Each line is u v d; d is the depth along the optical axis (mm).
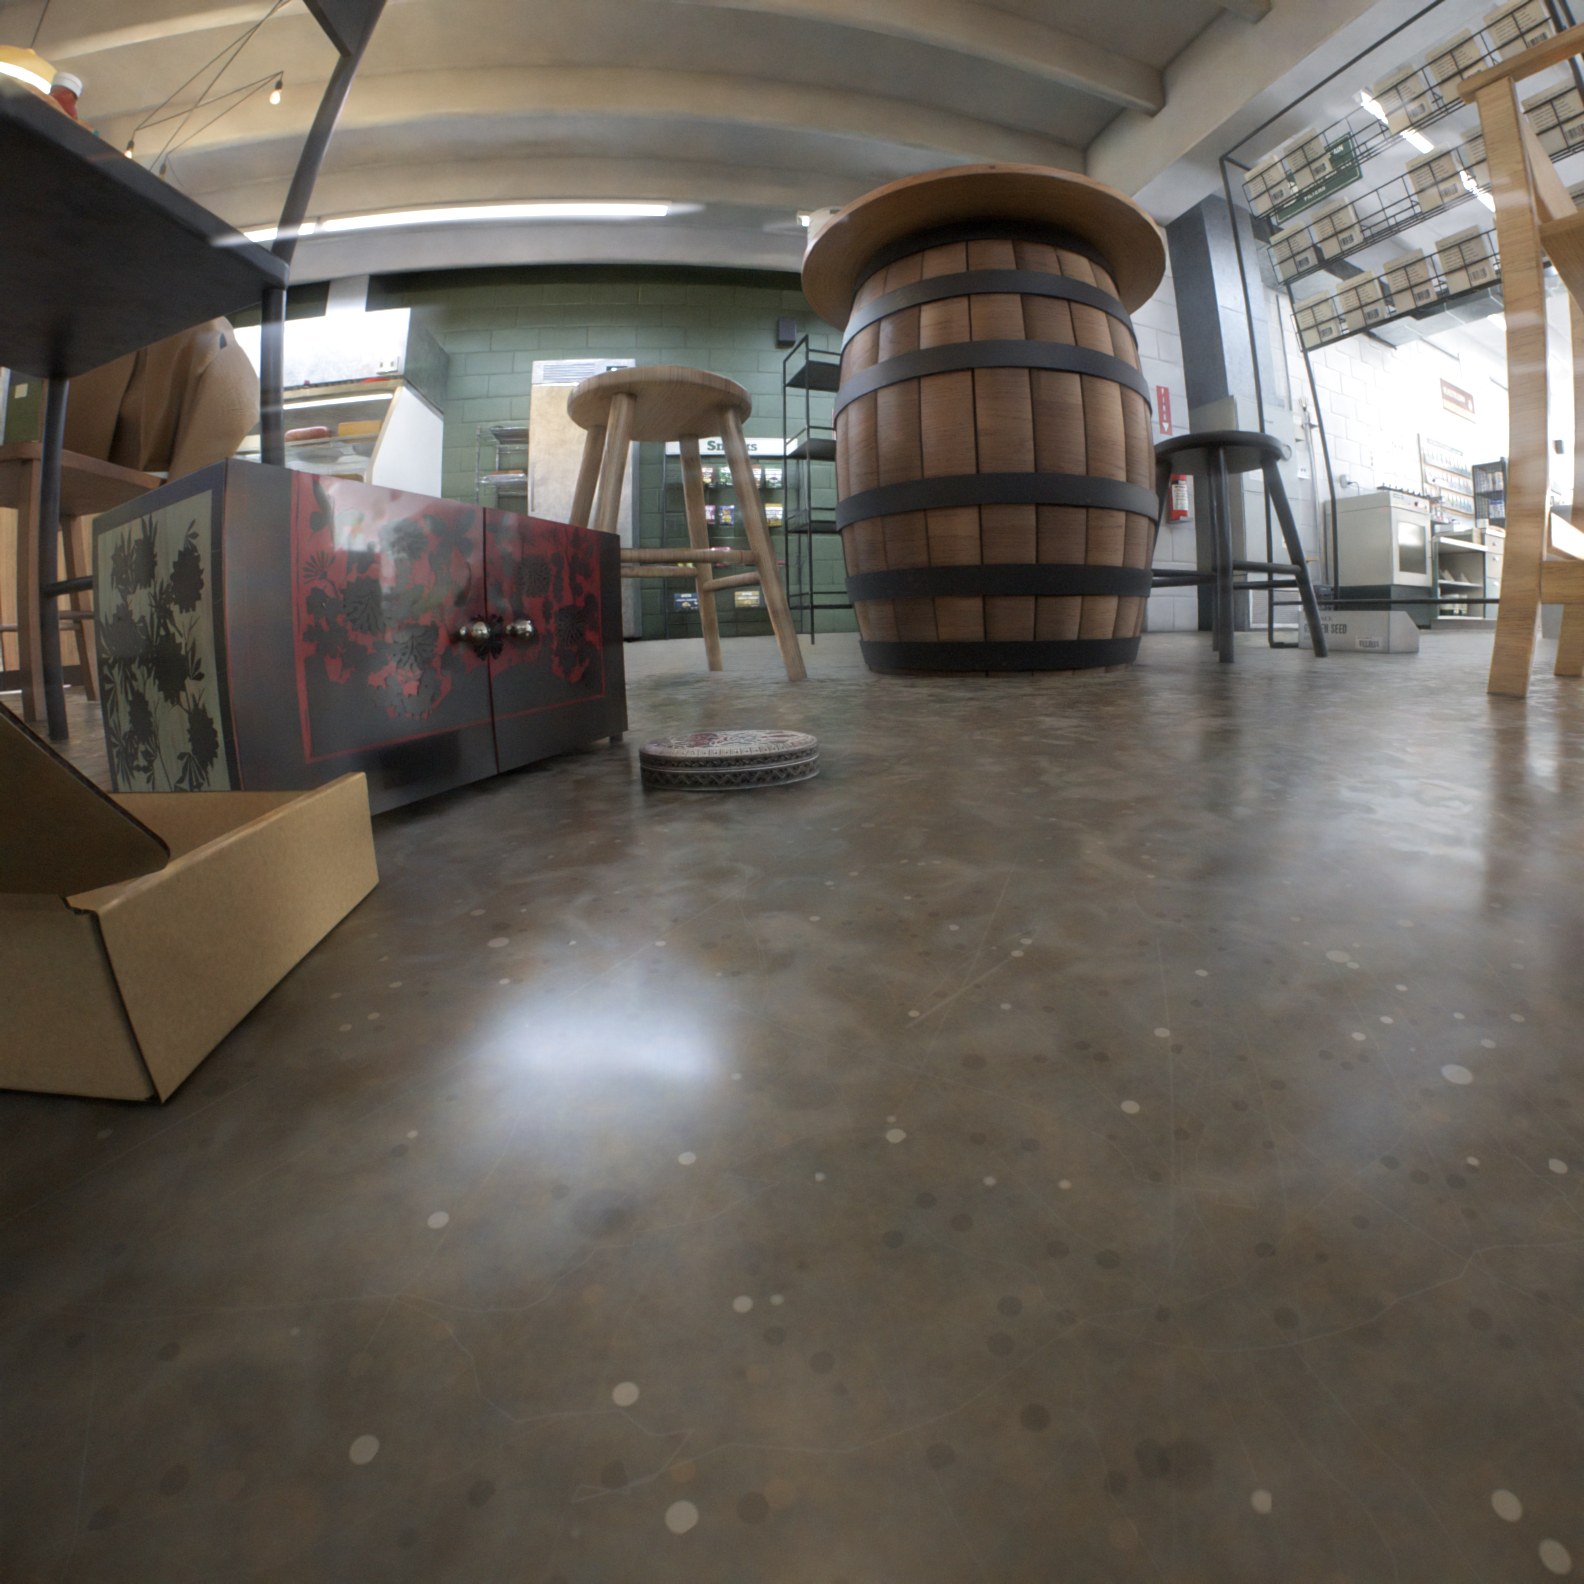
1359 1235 56
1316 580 4399
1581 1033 76
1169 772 316
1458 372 5081
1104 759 355
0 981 55
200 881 91
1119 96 2579
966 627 871
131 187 230
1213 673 864
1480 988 100
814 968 144
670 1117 92
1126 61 2525
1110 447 826
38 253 234
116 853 56
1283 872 178
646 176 3395
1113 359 824
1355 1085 84
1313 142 1153
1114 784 300
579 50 2370
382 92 2183
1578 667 649
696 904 180
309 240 3325
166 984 76
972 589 848
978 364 795
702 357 4845
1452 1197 56
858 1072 105
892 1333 54
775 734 354
